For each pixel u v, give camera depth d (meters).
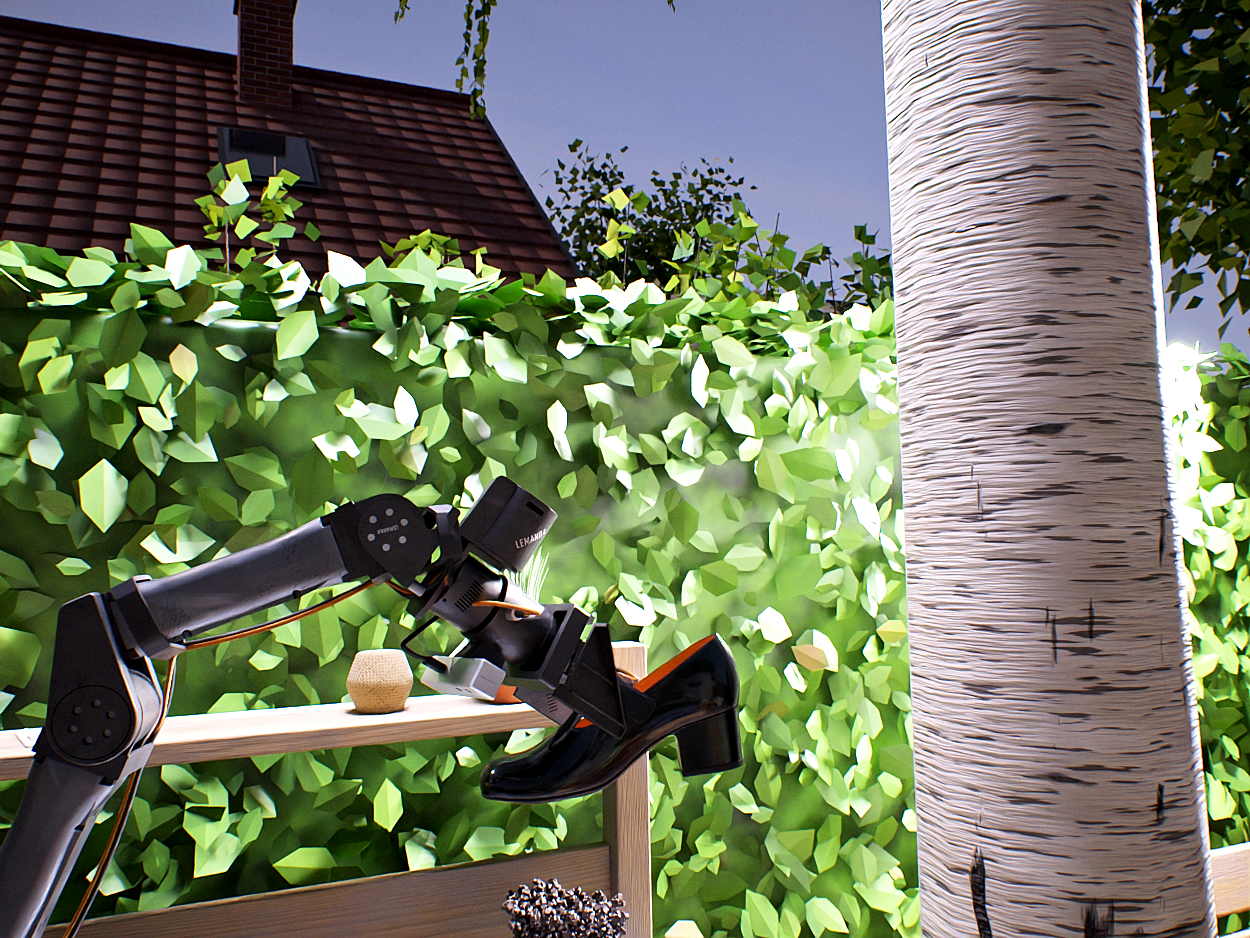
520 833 1.329
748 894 1.452
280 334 1.235
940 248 0.993
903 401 1.059
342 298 1.292
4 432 1.115
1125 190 0.954
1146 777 0.925
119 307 1.175
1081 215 0.938
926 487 1.018
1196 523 1.864
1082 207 0.938
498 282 1.318
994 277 0.956
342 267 1.288
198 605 0.777
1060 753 0.929
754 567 1.506
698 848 1.419
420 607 0.819
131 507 1.177
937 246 0.996
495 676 0.806
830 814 1.482
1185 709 0.959
